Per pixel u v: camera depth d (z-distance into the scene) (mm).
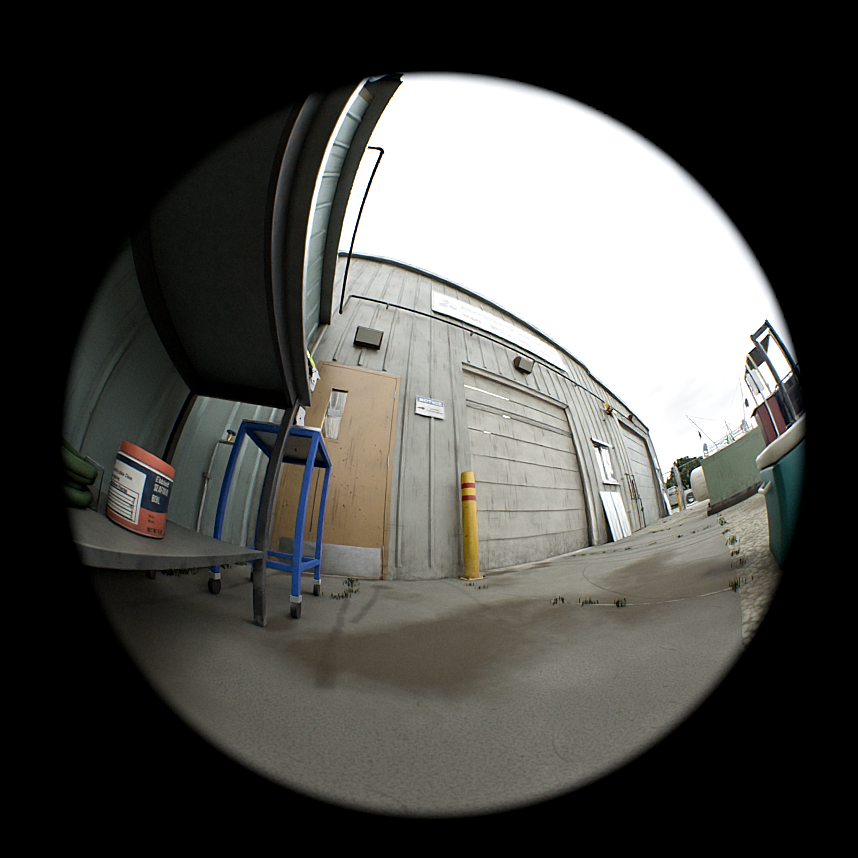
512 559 2418
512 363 3699
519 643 437
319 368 2154
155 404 347
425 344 2975
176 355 368
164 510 166
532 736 92
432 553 1837
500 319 4290
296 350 537
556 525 2897
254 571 446
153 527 130
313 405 1969
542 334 4977
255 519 1377
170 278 166
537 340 4648
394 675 308
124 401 187
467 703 208
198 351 432
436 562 1835
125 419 203
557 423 3818
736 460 925
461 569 1887
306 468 770
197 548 222
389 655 404
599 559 1564
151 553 86
